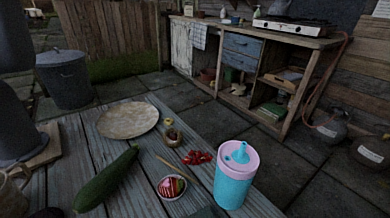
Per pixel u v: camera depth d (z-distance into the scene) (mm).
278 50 1519
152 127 540
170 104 1948
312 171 1226
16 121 392
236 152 318
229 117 1768
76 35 2569
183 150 484
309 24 1197
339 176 1198
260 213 345
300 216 964
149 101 706
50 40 4500
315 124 1448
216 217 336
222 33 1688
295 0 1548
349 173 1222
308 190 1100
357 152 1237
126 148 483
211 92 2158
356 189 1116
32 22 7167
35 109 1783
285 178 1171
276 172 1210
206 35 1799
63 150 469
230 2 2004
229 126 1642
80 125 562
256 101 1706
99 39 2773
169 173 419
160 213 339
